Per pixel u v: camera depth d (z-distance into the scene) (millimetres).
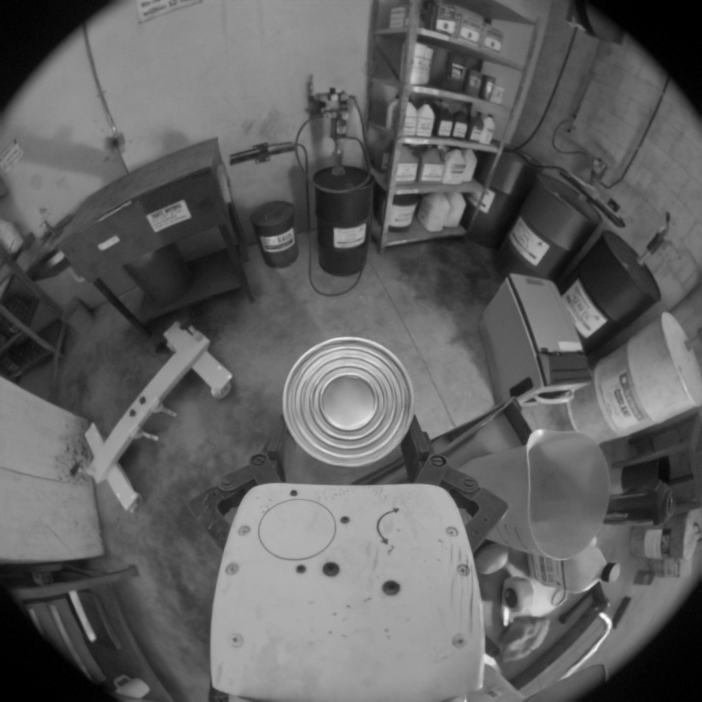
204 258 1629
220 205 978
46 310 1286
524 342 1099
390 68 958
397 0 508
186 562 879
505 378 1261
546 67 776
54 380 1272
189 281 1482
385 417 162
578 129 933
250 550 71
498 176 1465
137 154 917
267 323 1581
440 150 1298
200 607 751
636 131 509
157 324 1560
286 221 1489
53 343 1289
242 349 1490
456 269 1873
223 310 1623
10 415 473
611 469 1105
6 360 962
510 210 1657
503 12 375
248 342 1514
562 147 1161
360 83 1048
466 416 1335
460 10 532
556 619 245
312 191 1710
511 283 1188
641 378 758
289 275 1777
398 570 65
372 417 161
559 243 1253
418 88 833
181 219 936
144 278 1169
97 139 669
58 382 1270
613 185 884
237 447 1220
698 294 536
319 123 1249
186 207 900
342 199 1238
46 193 663
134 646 372
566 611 250
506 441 486
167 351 1461
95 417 1195
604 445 1198
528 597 255
